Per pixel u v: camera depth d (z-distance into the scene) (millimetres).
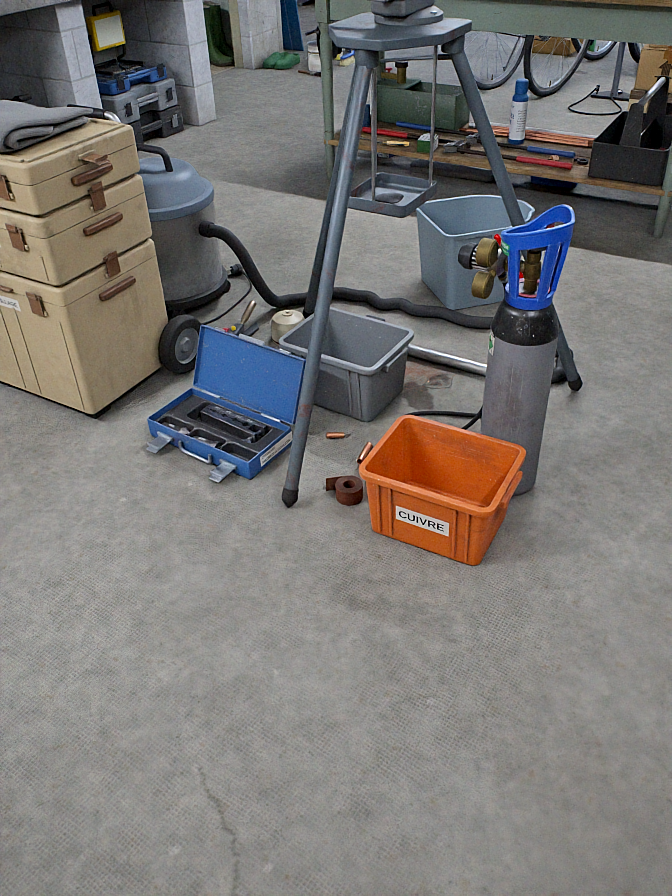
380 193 1854
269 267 2847
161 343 2184
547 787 1269
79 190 1809
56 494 1877
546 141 3333
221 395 2083
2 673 1472
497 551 1689
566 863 1174
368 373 1950
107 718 1390
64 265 1834
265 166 3735
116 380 2099
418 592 1603
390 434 1732
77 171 1788
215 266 2543
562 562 1659
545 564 1655
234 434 2032
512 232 1557
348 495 1799
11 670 1477
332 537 1736
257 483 1889
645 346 2343
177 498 1854
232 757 1325
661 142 3209
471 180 3509
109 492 1877
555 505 1800
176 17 3998
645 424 2036
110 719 1389
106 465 1960
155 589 1629
